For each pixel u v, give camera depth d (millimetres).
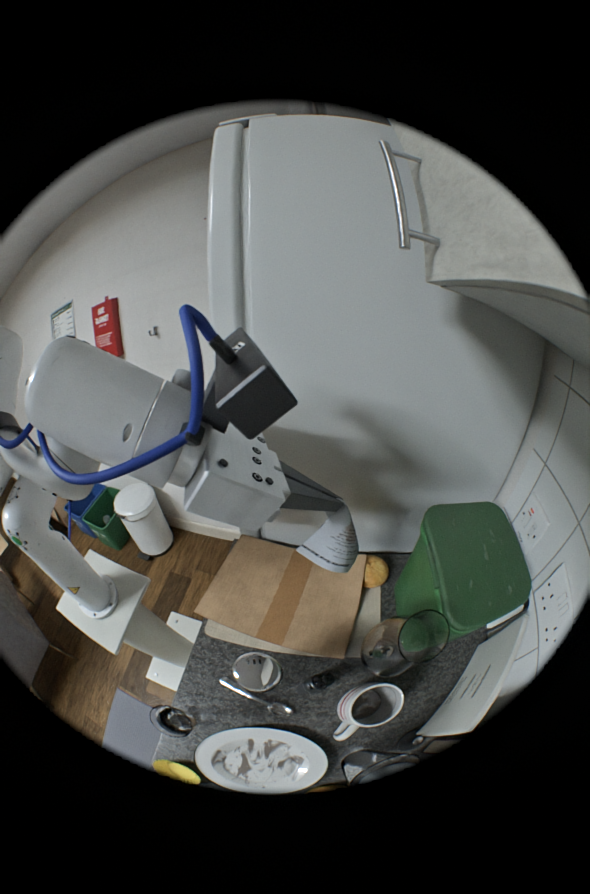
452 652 238
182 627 1010
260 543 519
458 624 161
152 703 551
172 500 1493
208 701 218
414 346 281
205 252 699
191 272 752
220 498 159
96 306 819
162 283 786
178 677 738
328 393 347
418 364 292
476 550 239
